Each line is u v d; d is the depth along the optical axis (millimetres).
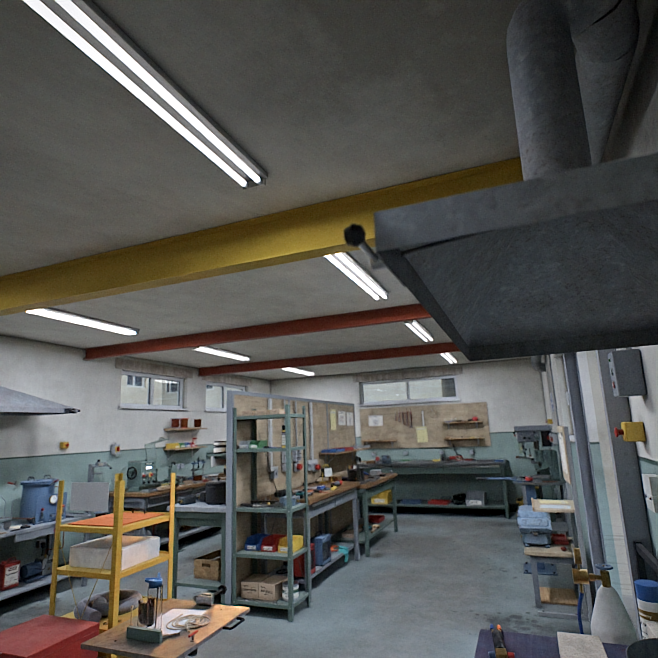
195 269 2684
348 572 5040
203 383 8162
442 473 8679
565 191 487
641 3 1271
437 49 1445
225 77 1524
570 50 1026
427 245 684
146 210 2396
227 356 6649
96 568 2683
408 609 3952
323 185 2220
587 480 3268
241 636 3555
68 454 5600
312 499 4399
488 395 8614
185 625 2296
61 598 4574
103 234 2657
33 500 4743
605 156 1865
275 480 4937
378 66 1503
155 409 6971
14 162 1941
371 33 1377
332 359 7184
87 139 1811
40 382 5370
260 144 1885
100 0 1239
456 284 1018
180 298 3951
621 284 1248
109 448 6163
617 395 1713
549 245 1168
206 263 2662
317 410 6161
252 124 1761
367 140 1887
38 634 2331
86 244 2784
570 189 486
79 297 2991
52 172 2024
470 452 8512
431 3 1287
